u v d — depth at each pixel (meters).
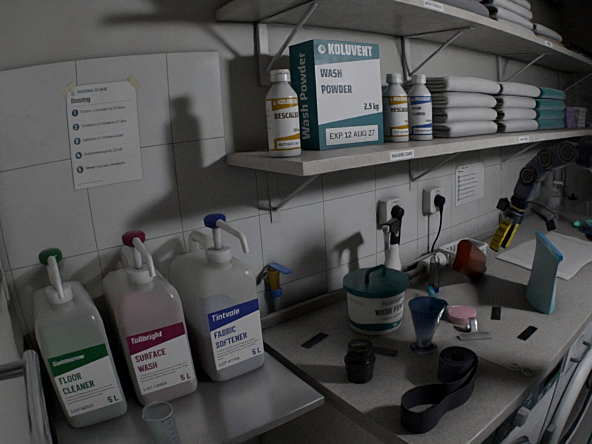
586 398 1.300
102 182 0.817
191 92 0.896
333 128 0.912
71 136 0.762
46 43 0.701
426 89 1.019
